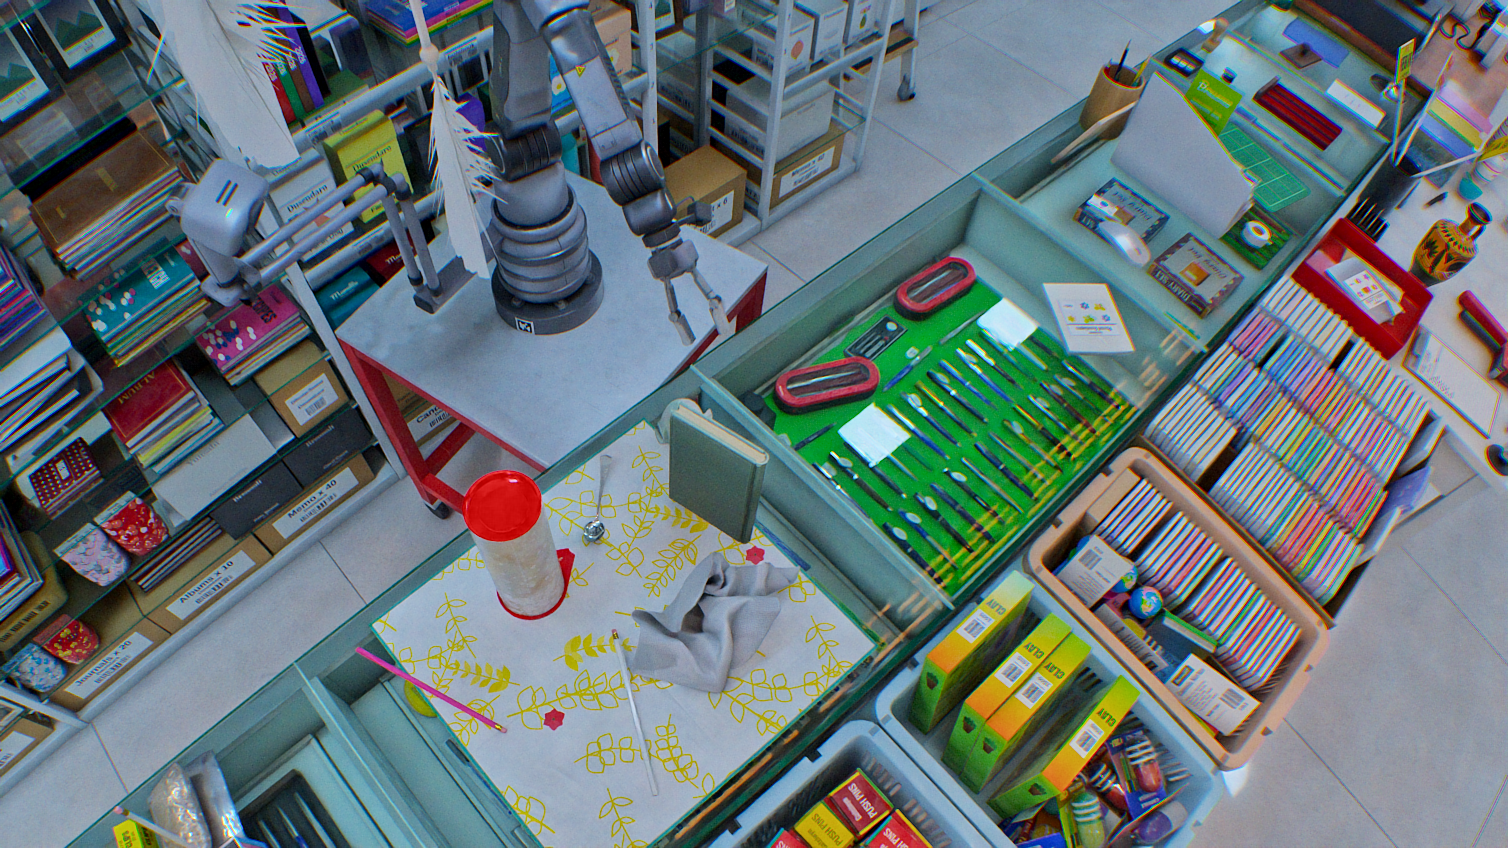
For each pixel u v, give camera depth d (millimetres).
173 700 2063
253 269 925
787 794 1025
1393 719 1767
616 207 1559
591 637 1098
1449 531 1936
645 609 1106
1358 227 1292
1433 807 1671
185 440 1624
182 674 2088
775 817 1160
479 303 1493
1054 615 1022
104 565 1725
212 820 1021
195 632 2110
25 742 1956
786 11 1769
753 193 2445
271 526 2049
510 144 1124
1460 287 1258
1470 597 1857
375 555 2166
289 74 1212
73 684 1938
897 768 1026
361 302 1707
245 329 1669
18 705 1838
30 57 1021
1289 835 1702
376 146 1432
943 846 1035
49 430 1387
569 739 1051
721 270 1478
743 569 1071
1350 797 1713
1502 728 1713
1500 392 1163
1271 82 1423
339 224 983
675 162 2287
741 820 1018
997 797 1093
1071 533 1170
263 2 241
